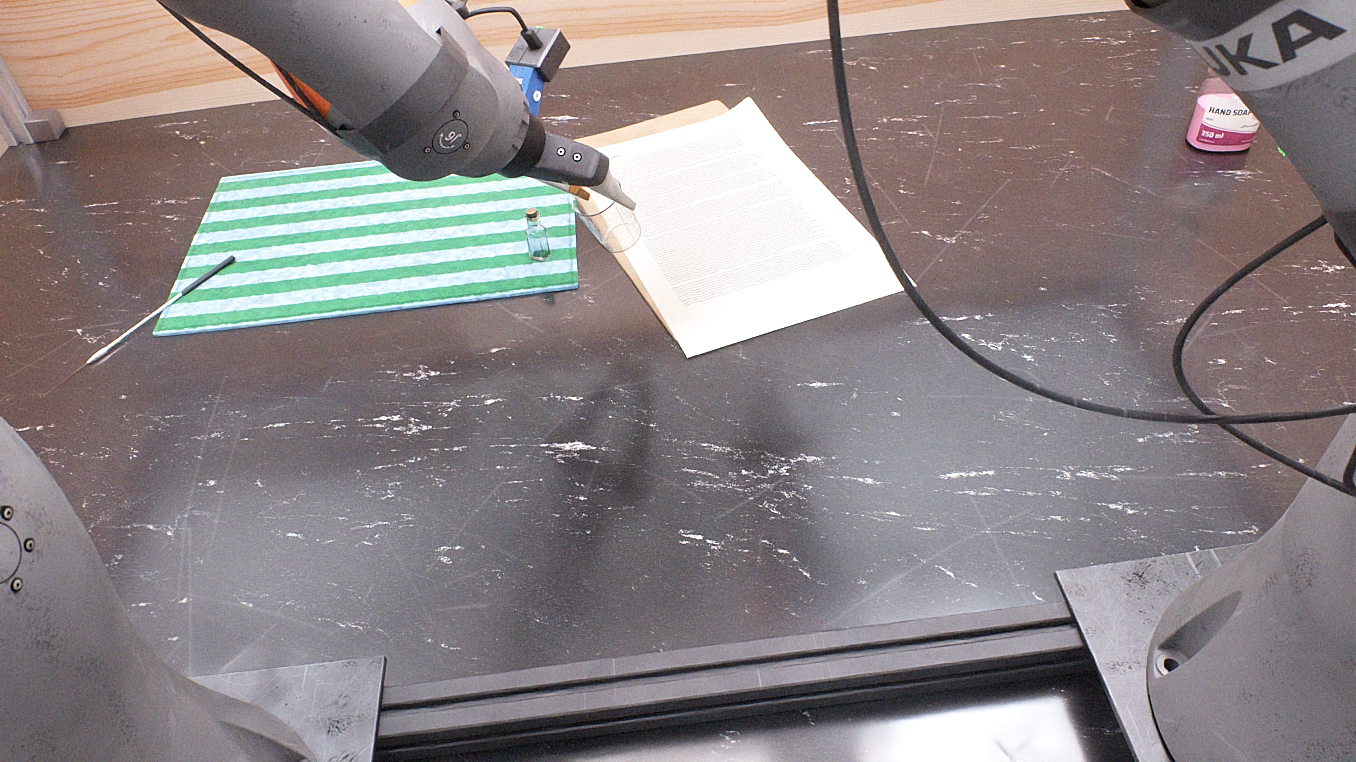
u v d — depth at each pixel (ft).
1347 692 1.680
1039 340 3.248
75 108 4.776
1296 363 3.093
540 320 3.490
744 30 4.885
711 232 3.796
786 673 2.287
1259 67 1.158
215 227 4.039
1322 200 1.253
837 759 2.265
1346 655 1.657
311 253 3.857
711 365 3.261
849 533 2.727
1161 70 4.525
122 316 3.665
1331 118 1.135
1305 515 1.768
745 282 3.556
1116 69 4.554
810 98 4.532
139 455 3.125
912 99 4.463
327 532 2.849
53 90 4.698
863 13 4.889
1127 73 4.521
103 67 4.651
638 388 3.203
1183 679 2.054
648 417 3.103
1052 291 3.425
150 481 3.039
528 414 3.148
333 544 2.815
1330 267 3.426
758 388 3.167
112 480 3.052
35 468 1.281
